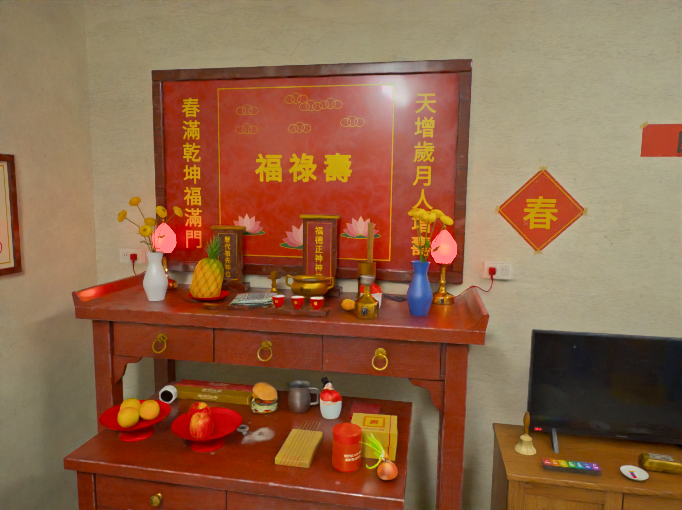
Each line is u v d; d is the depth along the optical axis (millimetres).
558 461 1838
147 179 2378
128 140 2372
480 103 2060
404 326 1668
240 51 2221
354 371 1752
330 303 2004
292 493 1399
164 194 2335
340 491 1377
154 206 2388
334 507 1411
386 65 2077
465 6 2027
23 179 2020
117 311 1862
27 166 2038
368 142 2148
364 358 1739
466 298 2042
